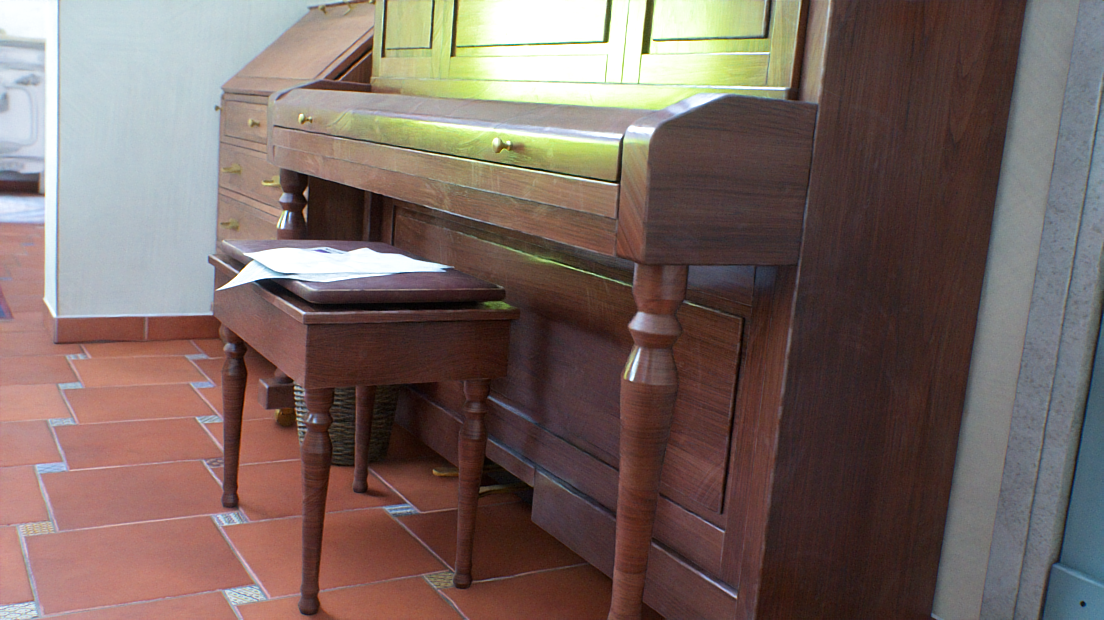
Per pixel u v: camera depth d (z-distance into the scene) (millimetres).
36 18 6990
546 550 1948
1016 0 1442
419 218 2403
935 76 1391
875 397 1450
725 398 1504
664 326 1251
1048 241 1442
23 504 1952
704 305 1546
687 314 1574
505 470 2108
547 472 1914
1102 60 1374
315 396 1561
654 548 1624
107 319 3209
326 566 1802
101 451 2269
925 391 1500
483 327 1661
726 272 1495
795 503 1410
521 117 1458
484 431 1718
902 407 1482
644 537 1304
